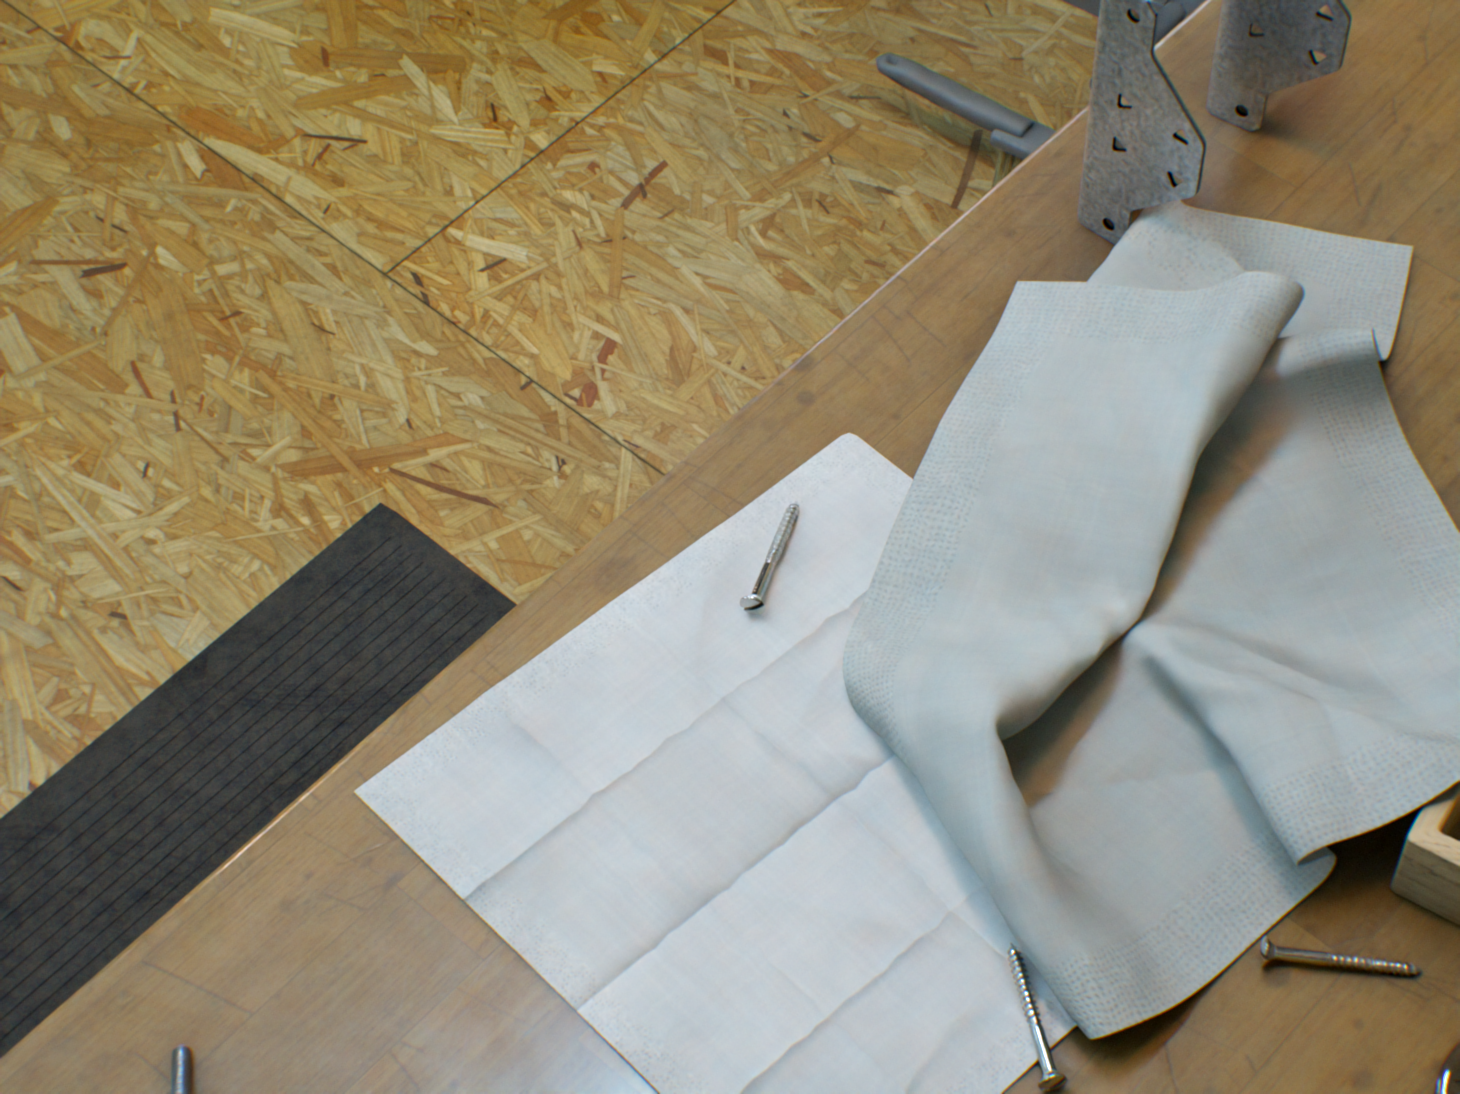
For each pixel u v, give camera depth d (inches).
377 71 94.97
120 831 76.94
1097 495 37.87
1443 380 39.93
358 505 83.74
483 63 95.02
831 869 35.41
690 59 94.77
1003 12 95.61
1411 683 36.07
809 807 35.99
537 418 85.52
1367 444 39.13
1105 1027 33.29
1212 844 35.36
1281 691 35.42
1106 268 40.46
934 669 35.81
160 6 97.33
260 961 34.98
